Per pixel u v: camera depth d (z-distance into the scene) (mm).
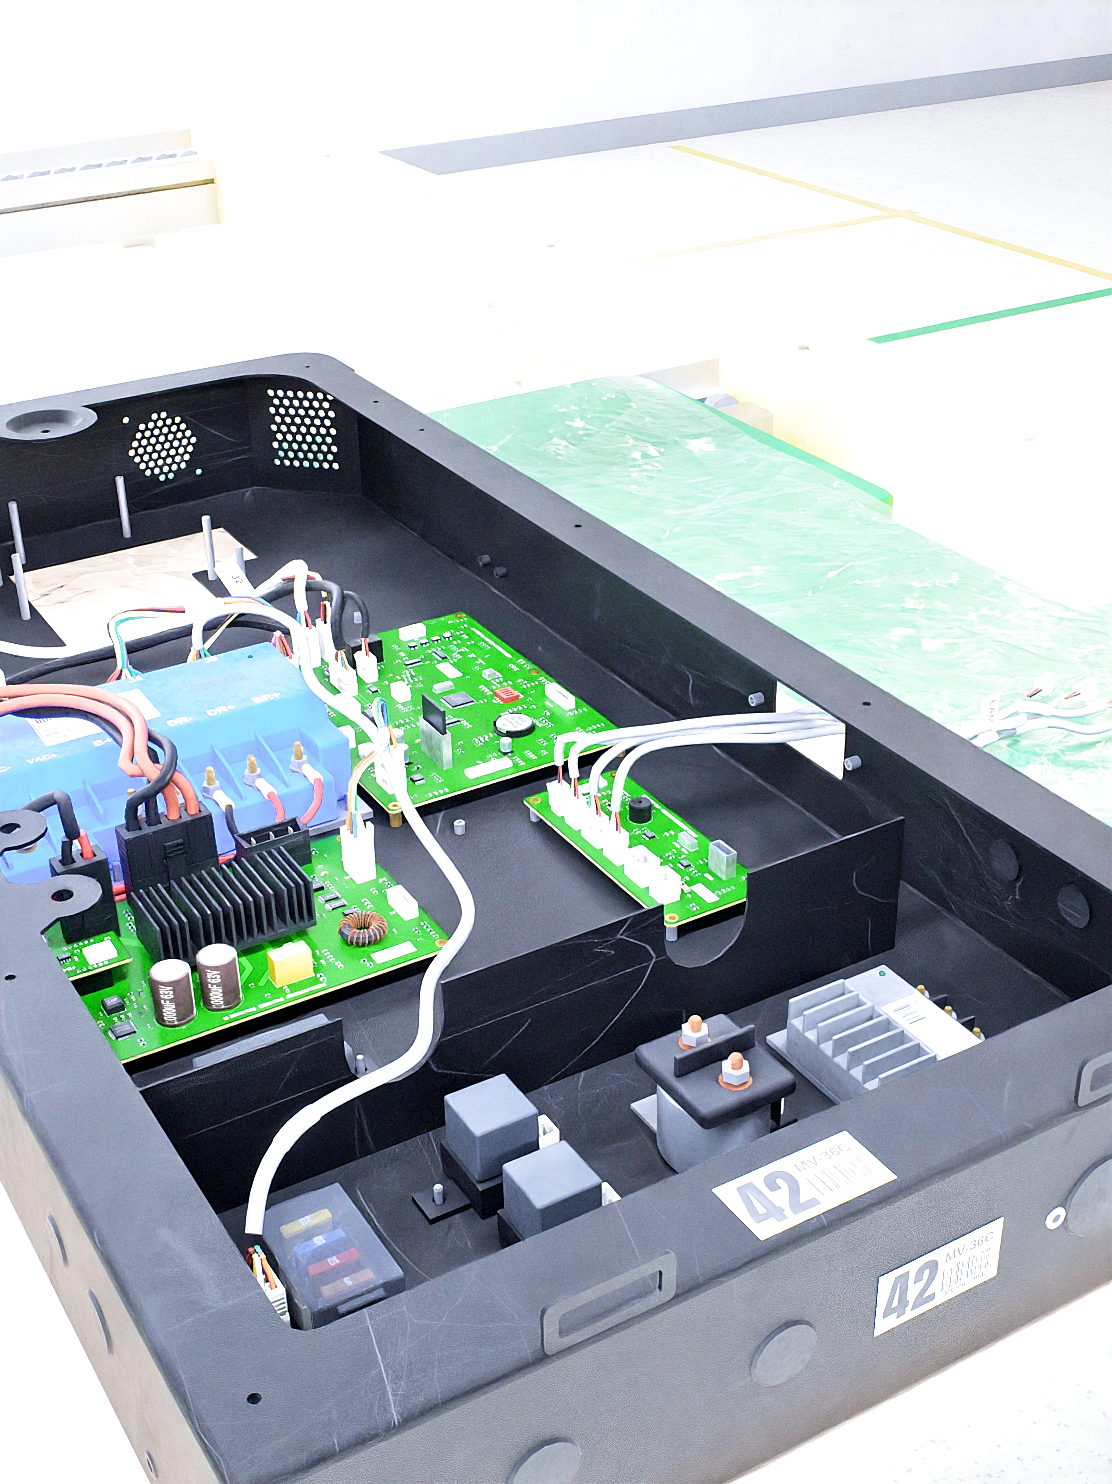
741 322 4574
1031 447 1499
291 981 858
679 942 899
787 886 835
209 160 2714
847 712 891
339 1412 531
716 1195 605
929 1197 615
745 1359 599
